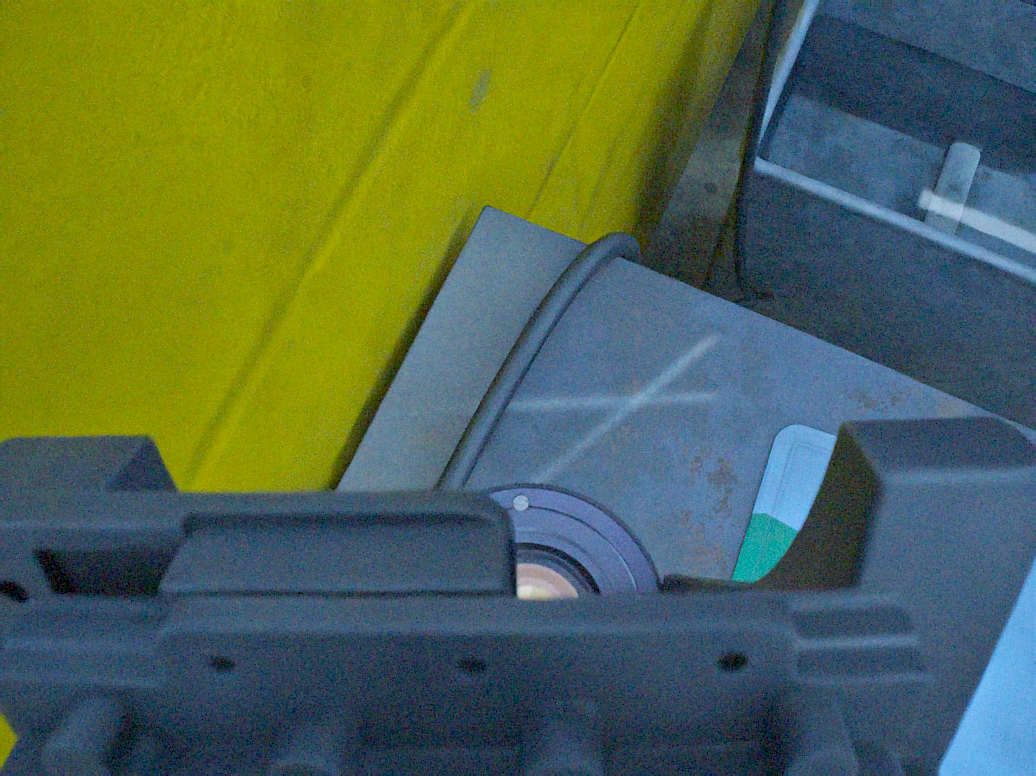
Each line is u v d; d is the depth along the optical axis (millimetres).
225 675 61
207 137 228
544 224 642
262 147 256
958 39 898
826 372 409
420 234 412
